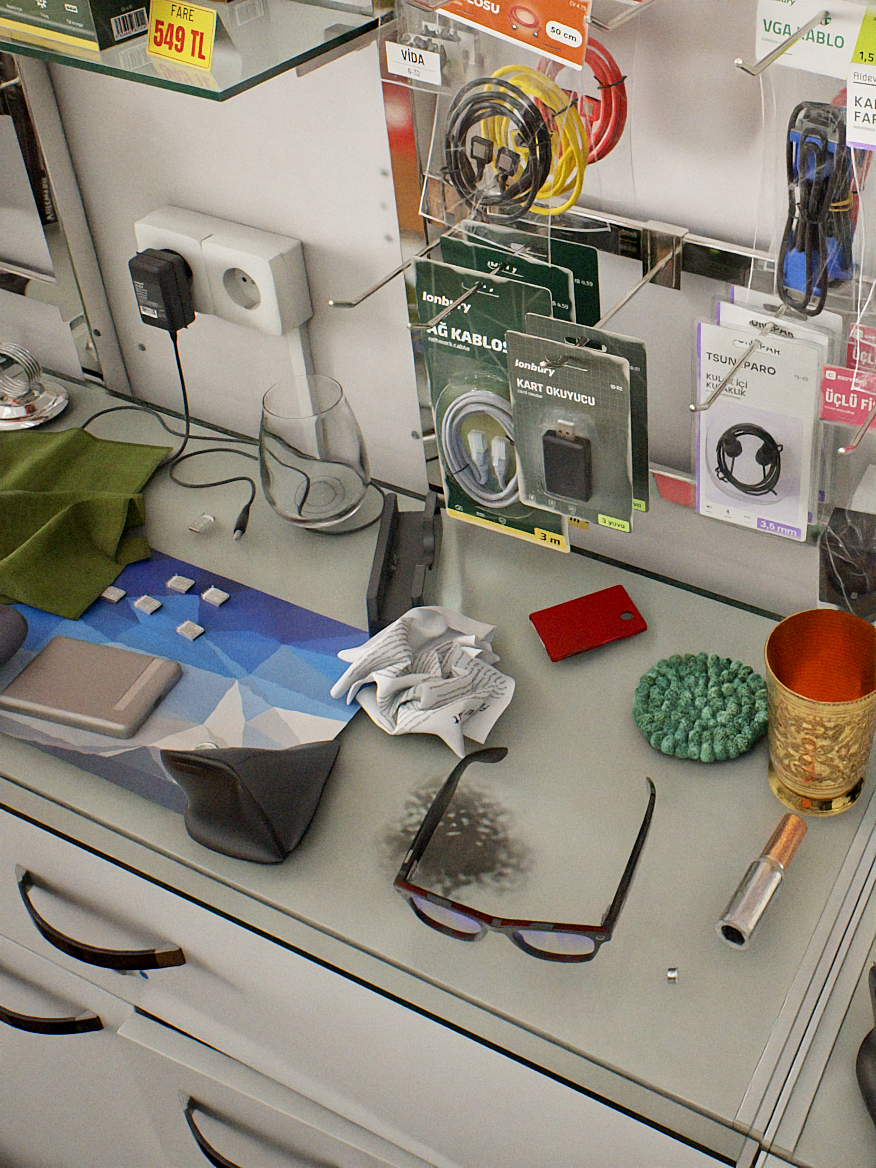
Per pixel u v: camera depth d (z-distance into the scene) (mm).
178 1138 1034
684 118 924
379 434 1227
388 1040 831
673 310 1012
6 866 956
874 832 908
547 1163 823
